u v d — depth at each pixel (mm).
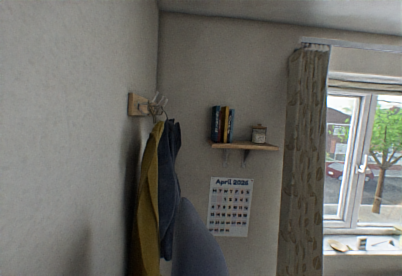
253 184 1074
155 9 828
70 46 244
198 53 968
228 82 997
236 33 971
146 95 734
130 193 576
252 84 1007
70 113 252
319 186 894
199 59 972
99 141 344
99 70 329
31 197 193
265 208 1097
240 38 975
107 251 412
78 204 284
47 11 202
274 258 1140
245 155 1026
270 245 1128
